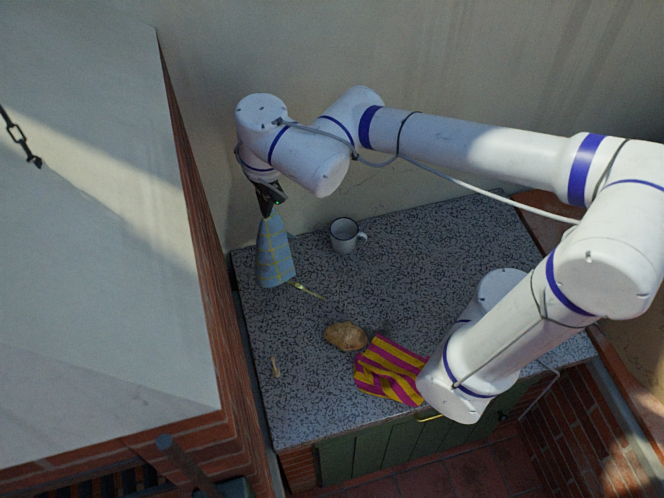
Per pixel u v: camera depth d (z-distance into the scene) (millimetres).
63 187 692
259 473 997
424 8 1188
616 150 783
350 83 1299
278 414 1415
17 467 619
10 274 581
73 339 583
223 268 1479
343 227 1701
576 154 811
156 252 727
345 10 1138
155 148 847
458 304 1590
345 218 1664
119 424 621
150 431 643
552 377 1769
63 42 857
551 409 1889
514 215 1766
